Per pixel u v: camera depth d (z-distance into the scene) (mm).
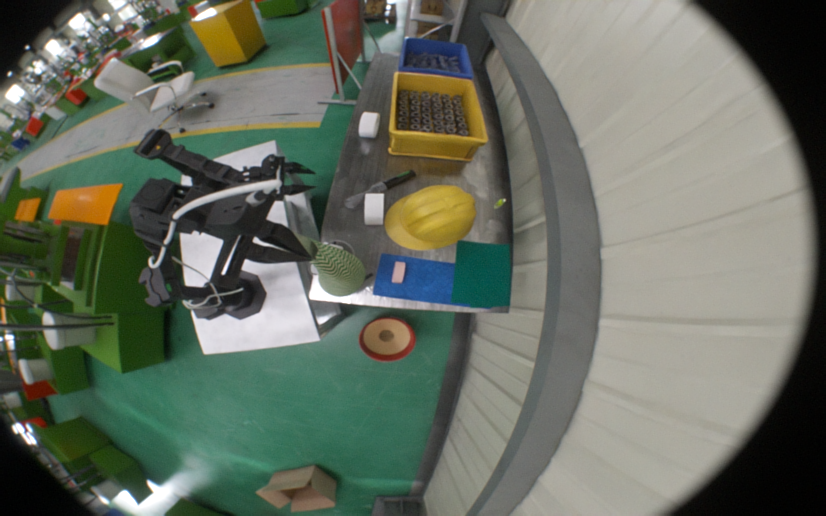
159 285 369
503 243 762
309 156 1684
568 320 499
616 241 493
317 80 1893
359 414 1308
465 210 648
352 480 1148
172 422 1186
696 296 232
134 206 170
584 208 565
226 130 1752
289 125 1753
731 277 155
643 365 310
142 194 175
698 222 240
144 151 437
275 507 989
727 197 163
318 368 1377
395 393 1348
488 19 856
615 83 382
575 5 326
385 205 782
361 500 1079
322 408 1311
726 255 172
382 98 890
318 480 1021
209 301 603
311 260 332
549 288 561
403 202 765
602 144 520
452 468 955
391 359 1179
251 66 1992
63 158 1802
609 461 225
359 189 793
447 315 1464
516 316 969
